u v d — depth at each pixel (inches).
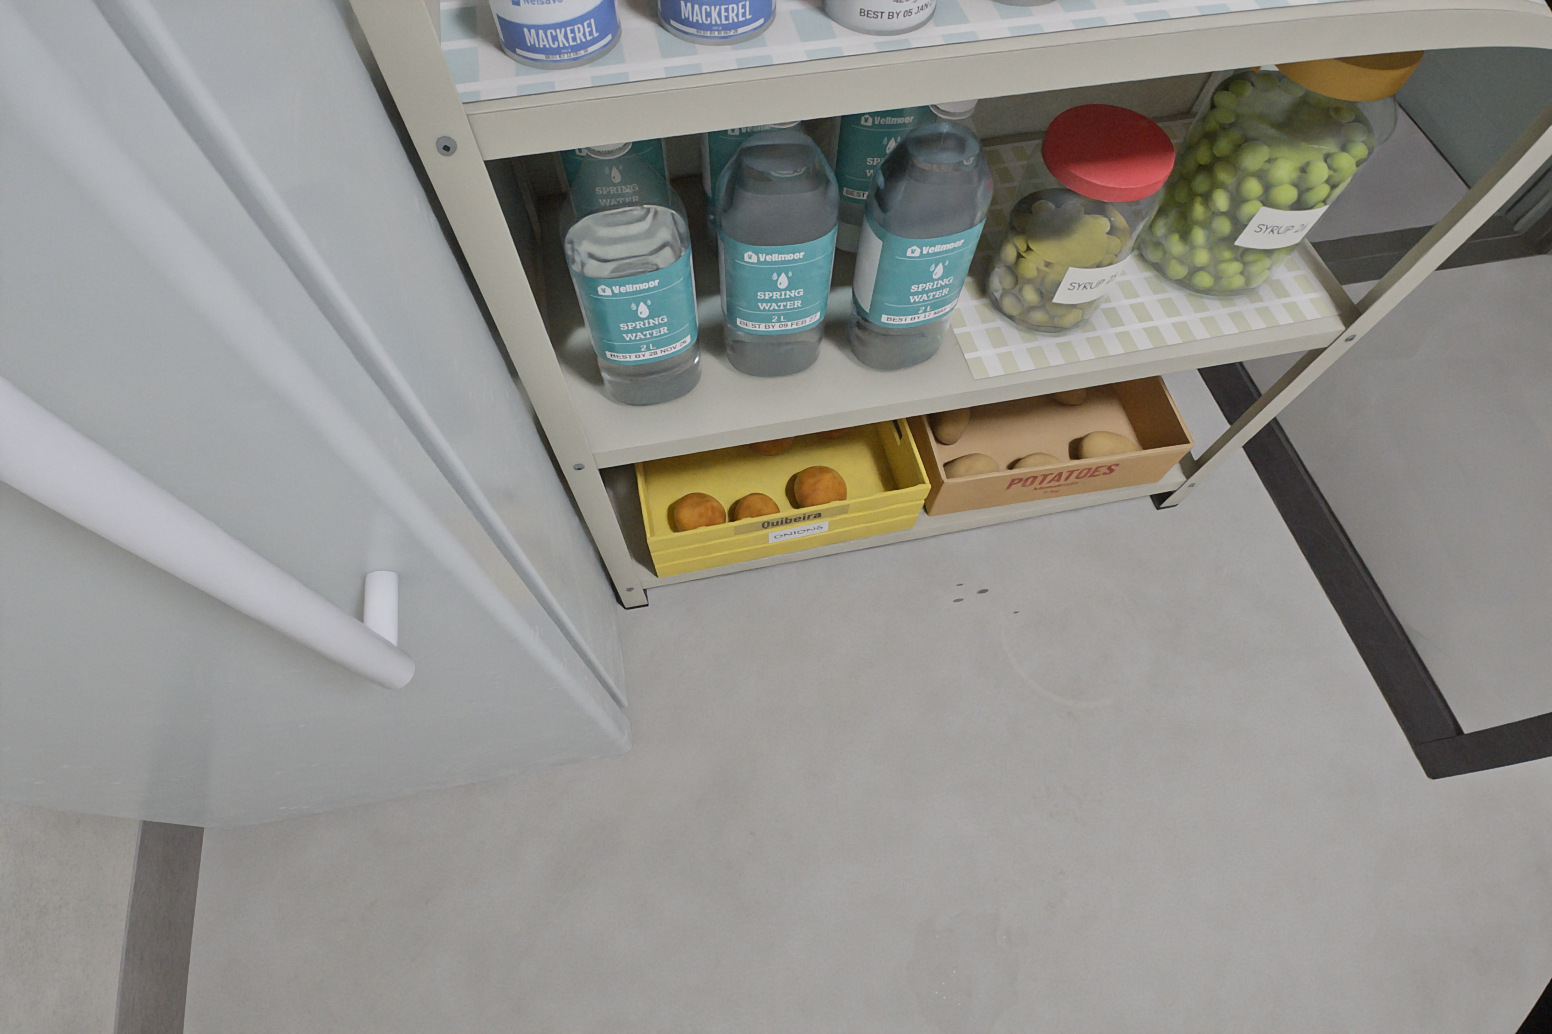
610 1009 36.51
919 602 46.41
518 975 37.16
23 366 9.43
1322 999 36.66
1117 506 49.55
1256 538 48.49
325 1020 36.20
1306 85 26.26
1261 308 33.85
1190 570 47.44
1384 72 25.05
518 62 17.66
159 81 9.12
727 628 45.59
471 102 17.03
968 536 48.50
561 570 28.66
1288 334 33.19
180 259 8.66
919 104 18.95
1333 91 25.90
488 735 31.00
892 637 45.37
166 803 30.84
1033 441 47.00
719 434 30.79
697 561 41.86
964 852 39.86
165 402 10.50
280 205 11.05
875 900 38.79
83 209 7.78
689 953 37.65
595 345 28.07
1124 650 45.02
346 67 14.72
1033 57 18.40
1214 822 40.54
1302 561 47.75
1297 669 44.48
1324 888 39.01
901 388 31.71
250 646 18.44
